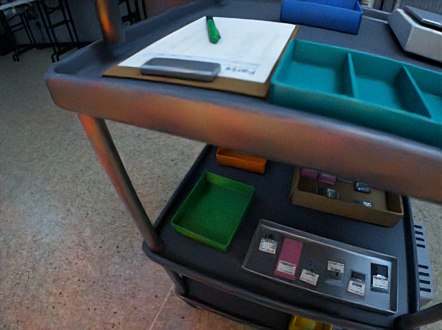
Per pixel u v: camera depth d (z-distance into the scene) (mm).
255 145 140
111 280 864
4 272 839
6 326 680
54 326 712
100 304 793
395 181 117
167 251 458
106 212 1097
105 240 991
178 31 295
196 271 409
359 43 284
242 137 139
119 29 216
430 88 178
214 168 615
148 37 294
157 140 1470
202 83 185
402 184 117
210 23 288
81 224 1045
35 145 1474
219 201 540
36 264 884
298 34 297
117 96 154
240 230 491
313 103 136
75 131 1568
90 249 956
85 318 749
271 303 367
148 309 792
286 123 121
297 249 448
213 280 396
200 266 436
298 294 393
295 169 580
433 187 109
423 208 1066
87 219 1066
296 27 313
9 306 738
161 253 451
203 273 408
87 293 819
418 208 1068
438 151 100
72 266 894
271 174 598
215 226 495
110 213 1094
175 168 1301
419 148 102
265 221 483
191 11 377
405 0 1477
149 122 160
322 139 119
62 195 1166
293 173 599
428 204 1081
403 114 118
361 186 545
